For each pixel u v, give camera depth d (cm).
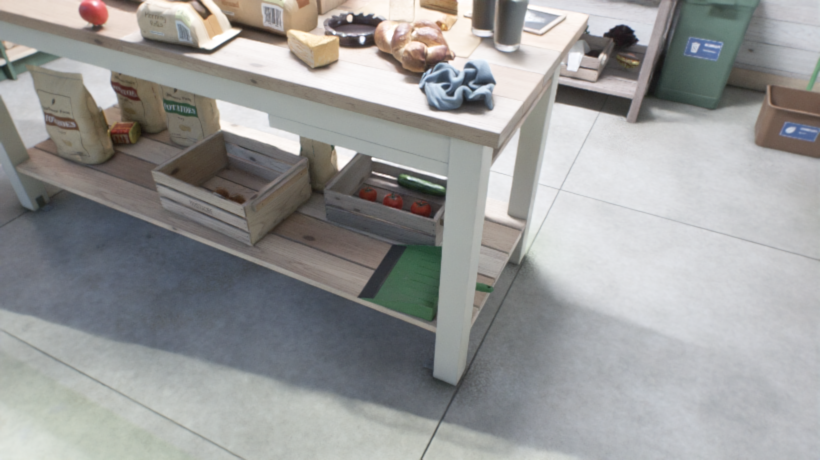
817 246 205.9
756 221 216.7
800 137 249.3
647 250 202.9
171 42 129.6
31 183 210.8
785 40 287.3
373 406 152.5
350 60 125.6
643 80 260.9
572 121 275.0
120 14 145.7
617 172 241.3
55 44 153.5
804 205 225.0
